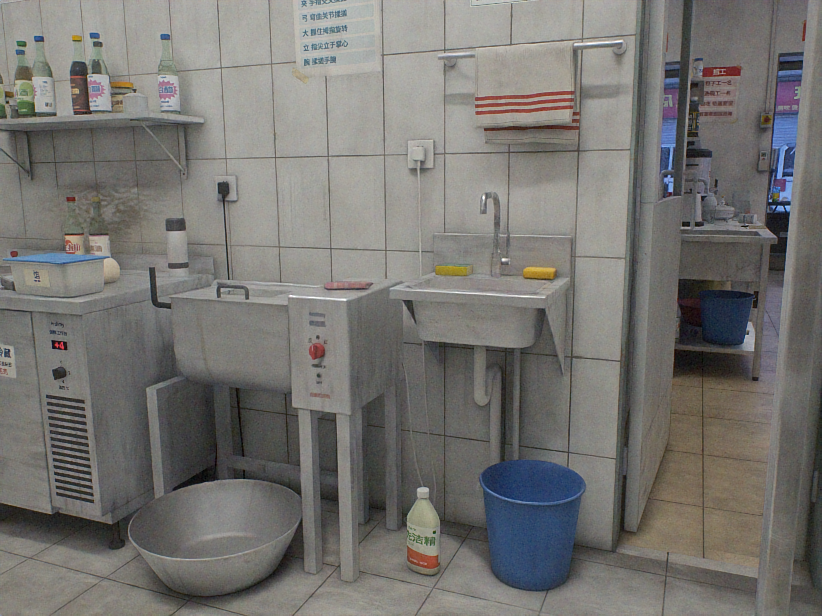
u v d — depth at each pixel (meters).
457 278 2.079
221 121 2.421
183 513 2.235
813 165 0.619
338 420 1.928
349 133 2.248
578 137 1.985
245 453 2.628
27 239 2.866
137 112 2.207
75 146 2.686
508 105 1.961
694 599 1.909
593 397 2.096
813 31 0.604
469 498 2.308
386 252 2.270
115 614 1.867
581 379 2.100
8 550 2.195
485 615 1.848
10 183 2.848
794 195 0.655
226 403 2.493
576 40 1.944
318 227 2.349
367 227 2.281
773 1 5.611
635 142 1.940
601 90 1.941
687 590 1.951
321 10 2.212
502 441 2.230
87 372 2.007
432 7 2.079
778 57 5.660
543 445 2.181
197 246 2.550
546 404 2.154
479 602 1.905
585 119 1.970
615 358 2.052
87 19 2.563
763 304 3.837
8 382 2.135
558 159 2.016
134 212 2.633
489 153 2.089
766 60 5.698
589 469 2.138
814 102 0.611
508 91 1.955
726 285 4.900
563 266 2.043
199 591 1.919
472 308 1.843
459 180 2.138
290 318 1.918
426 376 2.292
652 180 2.048
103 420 2.069
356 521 1.997
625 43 1.889
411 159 2.172
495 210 2.049
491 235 2.109
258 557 1.910
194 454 2.464
